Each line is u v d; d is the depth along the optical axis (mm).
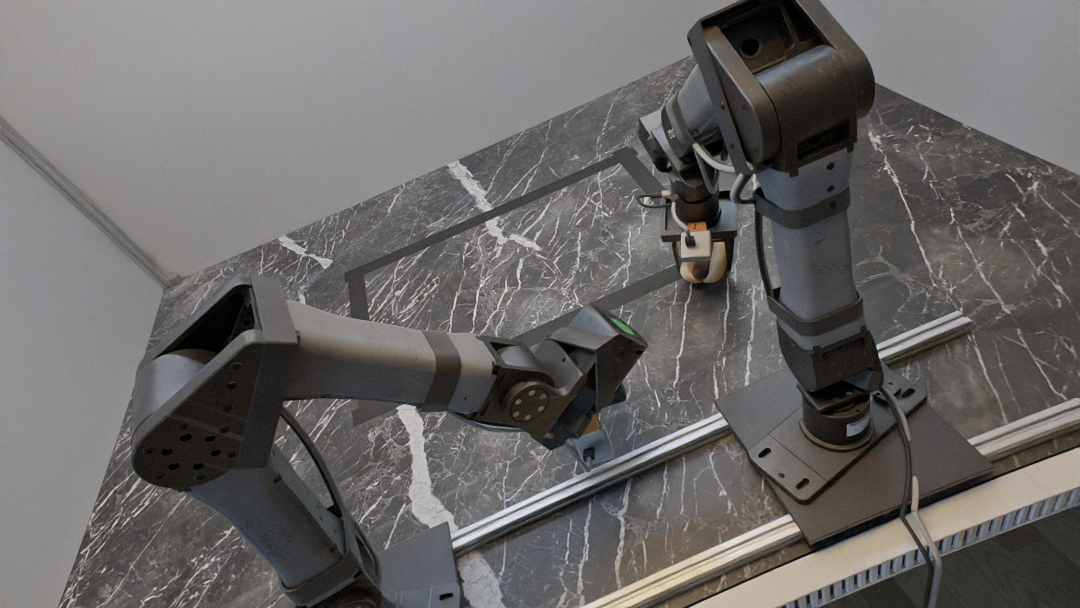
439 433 886
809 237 521
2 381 945
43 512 916
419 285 1147
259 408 417
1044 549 1240
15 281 1046
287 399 518
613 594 643
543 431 573
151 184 1294
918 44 1027
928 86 1043
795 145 468
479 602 700
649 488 732
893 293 823
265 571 816
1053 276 776
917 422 669
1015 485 632
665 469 743
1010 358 719
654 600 639
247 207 1374
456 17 1259
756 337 837
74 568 921
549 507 737
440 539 739
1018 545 1254
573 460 789
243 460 433
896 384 694
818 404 631
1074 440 644
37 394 988
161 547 898
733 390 791
